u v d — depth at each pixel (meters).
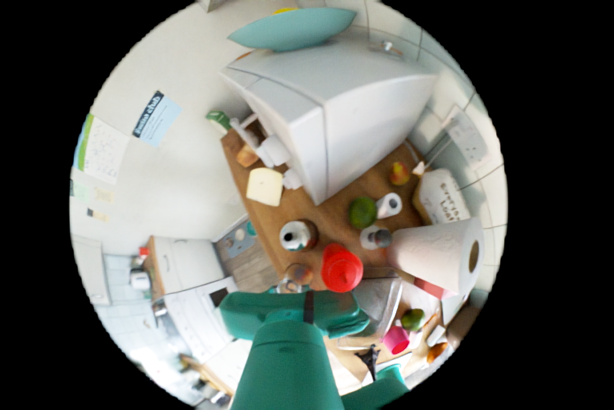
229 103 0.397
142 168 0.328
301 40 0.088
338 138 0.109
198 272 0.936
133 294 0.387
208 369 0.273
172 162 0.439
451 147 0.122
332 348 0.213
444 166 0.174
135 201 0.390
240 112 0.462
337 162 0.155
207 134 0.459
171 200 0.600
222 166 0.670
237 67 0.157
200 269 0.980
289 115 0.075
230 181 0.814
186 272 0.816
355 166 0.208
